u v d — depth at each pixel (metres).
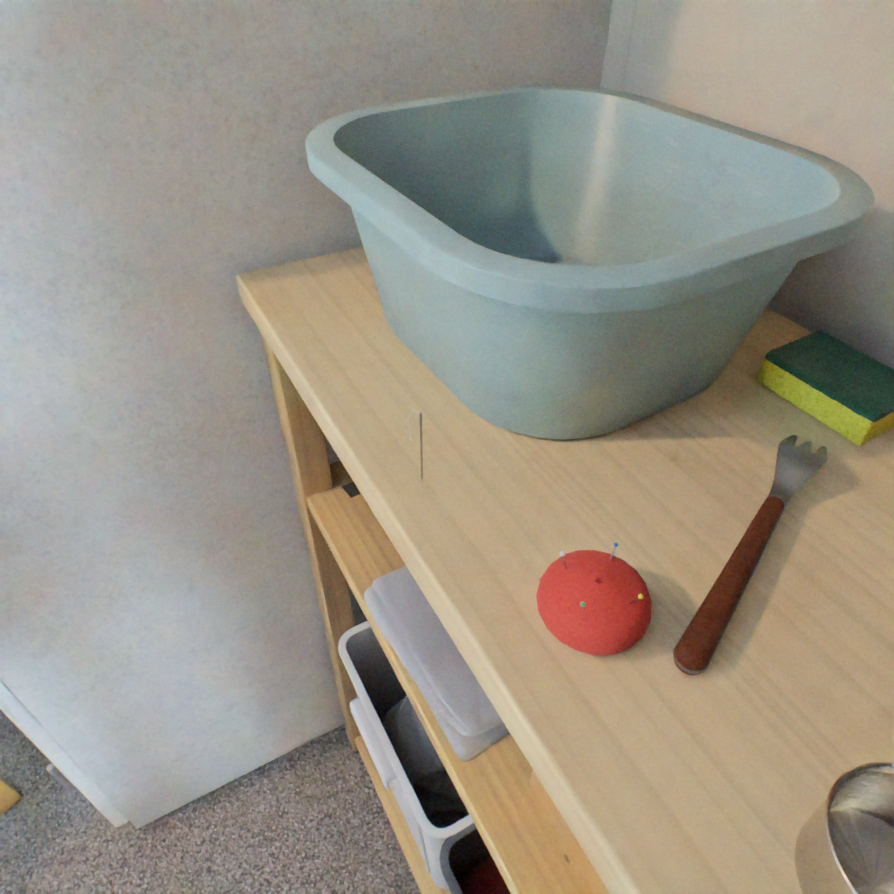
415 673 0.534
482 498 0.358
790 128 0.484
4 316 0.501
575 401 0.361
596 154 0.527
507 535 0.338
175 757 0.972
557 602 0.282
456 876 0.744
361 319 0.499
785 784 0.247
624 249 0.530
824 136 0.464
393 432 0.399
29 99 0.431
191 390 0.618
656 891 0.221
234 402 0.650
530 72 0.593
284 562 0.830
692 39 0.532
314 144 0.408
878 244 0.455
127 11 0.428
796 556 0.330
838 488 0.367
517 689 0.275
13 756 1.124
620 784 0.247
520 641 0.292
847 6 0.424
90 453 0.606
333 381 0.439
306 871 0.999
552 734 0.261
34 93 0.430
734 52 0.504
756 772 0.250
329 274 0.554
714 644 0.278
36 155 0.450
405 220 0.321
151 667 0.826
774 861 0.228
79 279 0.511
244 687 0.951
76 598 0.700
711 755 0.255
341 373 0.446
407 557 0.344
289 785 1.093
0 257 0.476
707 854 0.229
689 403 0.424
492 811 0.464
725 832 0.235
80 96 0.443
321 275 0.553
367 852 1.019
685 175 0.468
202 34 0.455
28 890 0.977
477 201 0.536
